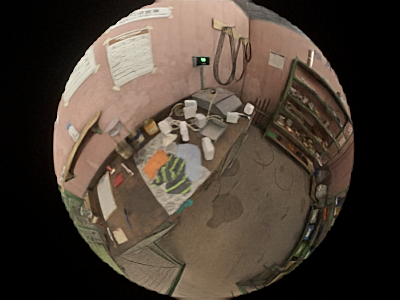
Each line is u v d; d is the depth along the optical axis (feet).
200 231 2.563
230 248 1.946
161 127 1.555
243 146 4.927
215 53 1.853
